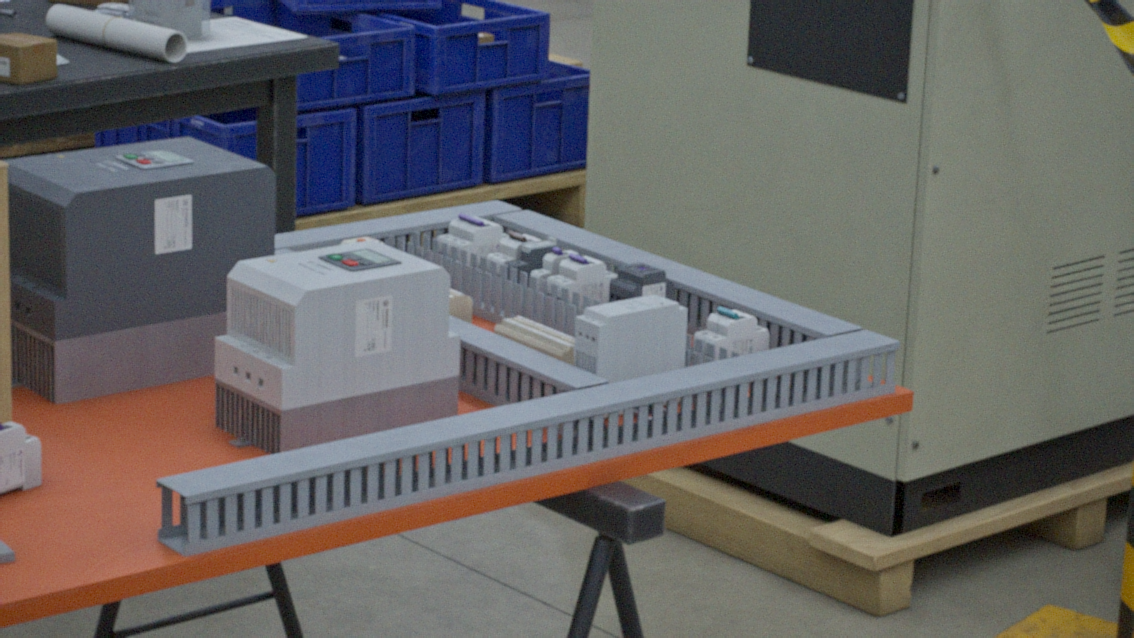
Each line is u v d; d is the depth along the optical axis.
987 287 4.604
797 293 4.692
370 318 2.875
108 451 2.857
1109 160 4.744
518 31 6.695
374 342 2.886
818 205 4.623
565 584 4.694
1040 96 4.579
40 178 3.006
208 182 3.047
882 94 4.473
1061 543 4.949
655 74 4.868
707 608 4.615
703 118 4.795
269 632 4.454
